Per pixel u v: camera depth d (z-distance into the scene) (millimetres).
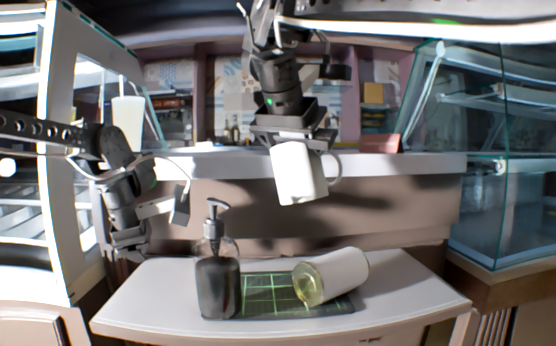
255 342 342
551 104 544
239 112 3119
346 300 430
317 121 405
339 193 653
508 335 603
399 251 632
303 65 479
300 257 640
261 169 616
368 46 2613
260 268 579
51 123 315
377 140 739
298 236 655
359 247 703
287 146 445
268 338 347
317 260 428
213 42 2520
